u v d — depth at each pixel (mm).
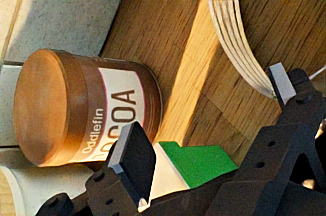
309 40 290
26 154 372
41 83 359
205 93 357
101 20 441
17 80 390
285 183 105
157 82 400
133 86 377
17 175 408
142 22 420
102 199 131
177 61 382
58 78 339
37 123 362
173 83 385
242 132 329
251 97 323
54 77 343
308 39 291
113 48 453
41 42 416
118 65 385
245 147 326
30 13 392
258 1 321
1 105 431
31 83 372
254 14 324
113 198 128
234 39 304
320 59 284
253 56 317
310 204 97
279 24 308
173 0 388
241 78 331
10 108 440
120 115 361
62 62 337
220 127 345
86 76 346
